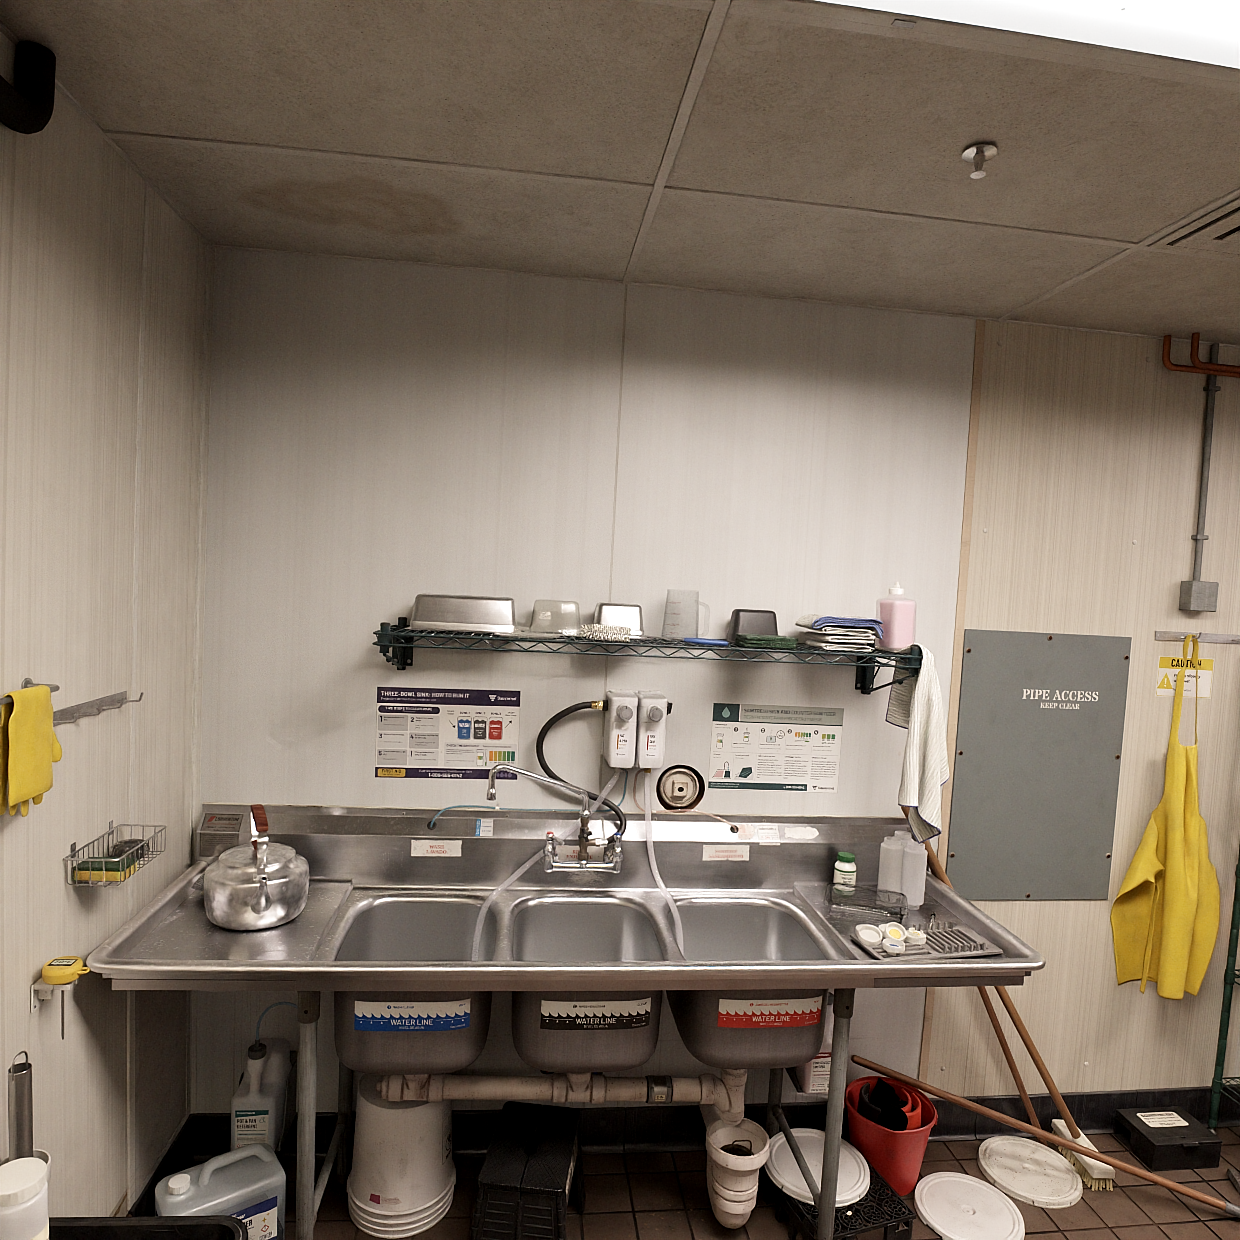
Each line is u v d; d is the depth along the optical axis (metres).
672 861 2.533
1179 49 1.278
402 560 2.434
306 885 2.146
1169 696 2.748
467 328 2.415
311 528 2.399
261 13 1.318
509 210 2.009
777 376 2.530
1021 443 2.634
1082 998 2.781
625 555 2.509
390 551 2.429
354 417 2.394
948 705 2.659
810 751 2.613
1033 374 2.625
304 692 2.424
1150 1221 2.388
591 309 2.453
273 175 1.880
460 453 2.435
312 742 2.436
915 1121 2.464
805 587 2.580
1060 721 2.701
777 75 1.419
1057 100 1.438
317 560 2.406
